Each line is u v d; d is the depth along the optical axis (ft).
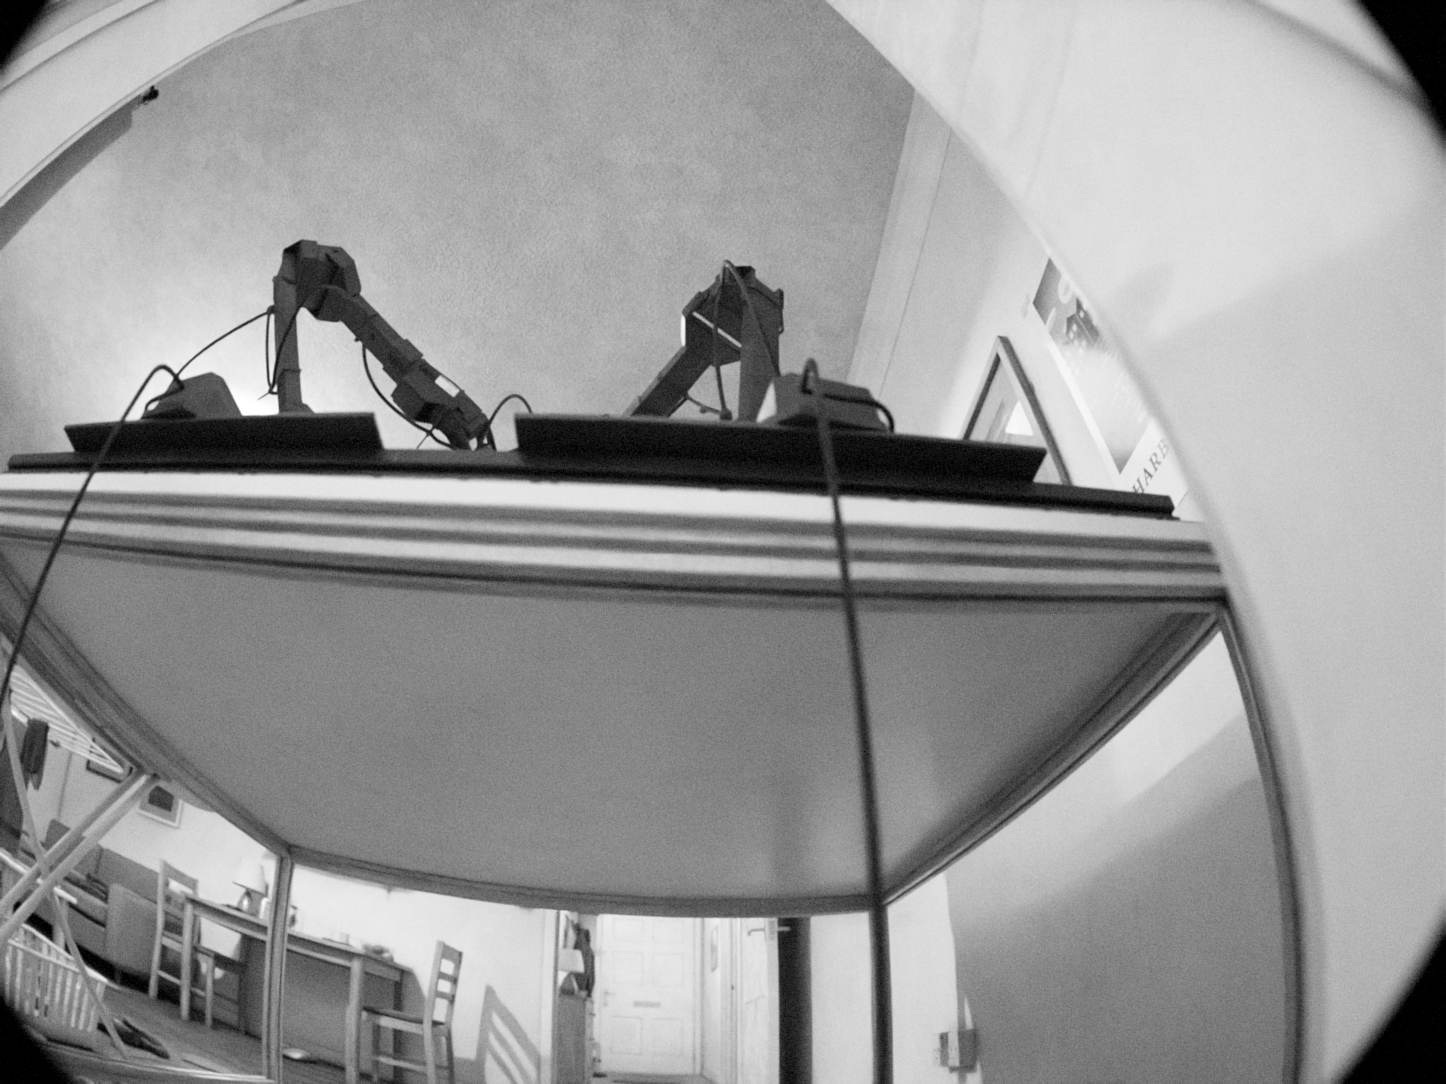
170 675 2.281
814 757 2.528
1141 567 1.606
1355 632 0.361
